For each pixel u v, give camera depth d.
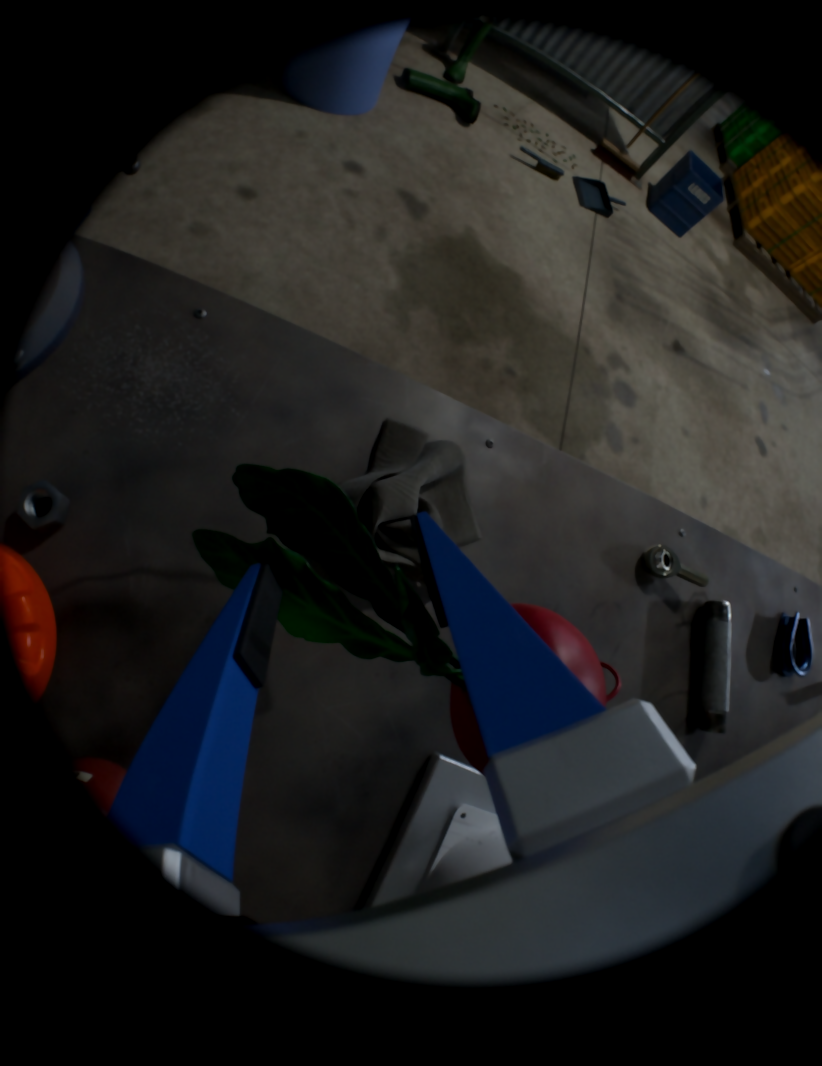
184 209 1.225
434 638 0.088
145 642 0.267
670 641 0.478
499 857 0.274
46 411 0.266
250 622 0.084
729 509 2.088
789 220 2.730
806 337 3.224
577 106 2.527
